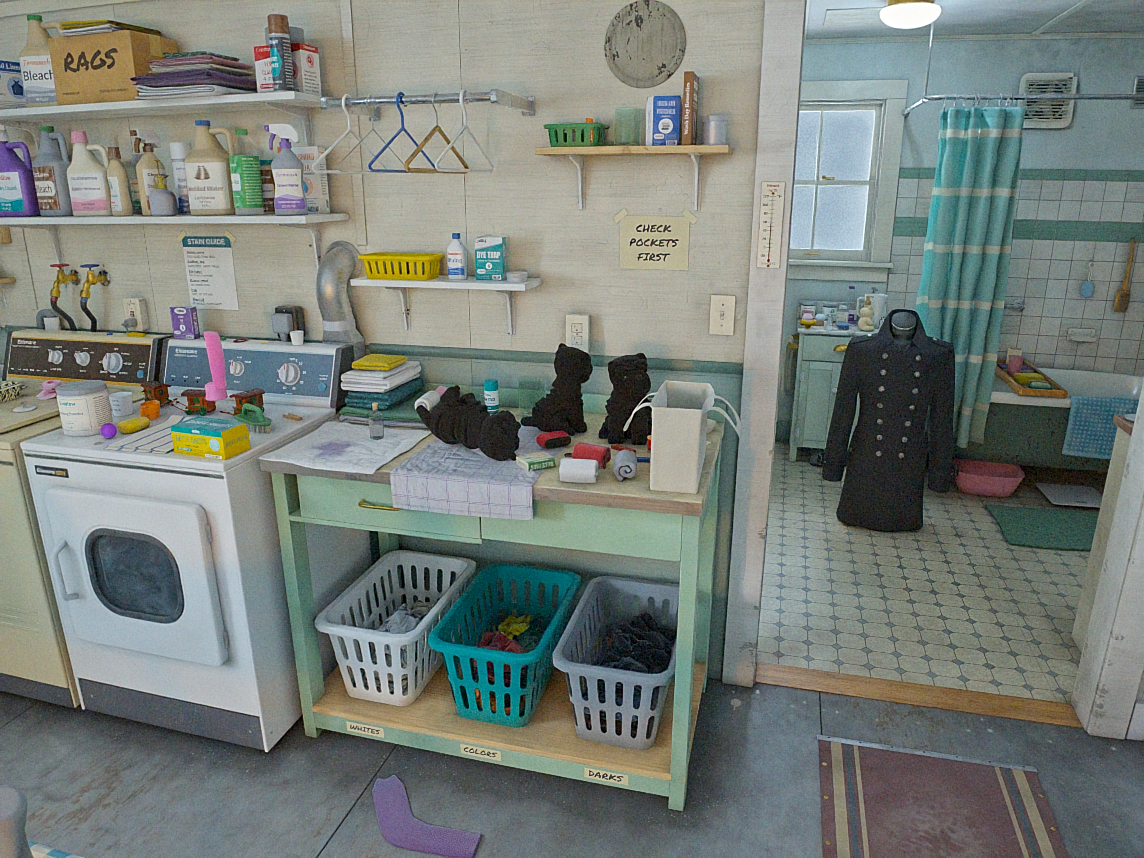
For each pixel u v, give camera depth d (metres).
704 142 2.052
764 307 2.207
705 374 2.328
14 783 2.127
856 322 4.647
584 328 2.346
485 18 2.197
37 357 2.761
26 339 2.779
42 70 2.438
